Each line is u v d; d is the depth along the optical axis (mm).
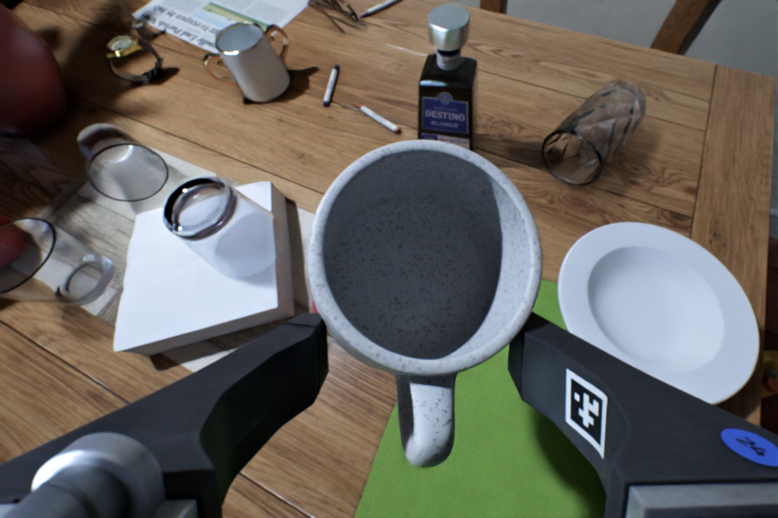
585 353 104
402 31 592
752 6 730
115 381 362
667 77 520
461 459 318
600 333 320
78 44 613
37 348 381
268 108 526
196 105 535
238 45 510
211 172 476
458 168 138
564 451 318
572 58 547
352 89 536
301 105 526
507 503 303
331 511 307
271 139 498
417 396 110
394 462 318
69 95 556
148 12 646
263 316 360
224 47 491
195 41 603
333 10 585
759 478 61
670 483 61
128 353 374
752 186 433
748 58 811
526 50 559
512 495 305
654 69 529
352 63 562
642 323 351
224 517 308
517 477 311
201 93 546
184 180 471
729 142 464
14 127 477
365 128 500
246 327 376
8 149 511
